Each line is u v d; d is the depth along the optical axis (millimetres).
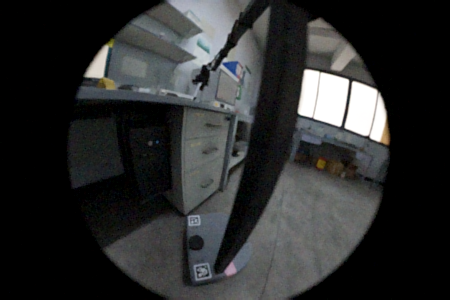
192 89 998
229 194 961
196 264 272
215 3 735
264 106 93
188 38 770
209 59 1171
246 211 116
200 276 231
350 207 772
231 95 1212
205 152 580
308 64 1964
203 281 217
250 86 2658
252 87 2806
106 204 461
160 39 453
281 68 69
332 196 1014
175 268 306
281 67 69
